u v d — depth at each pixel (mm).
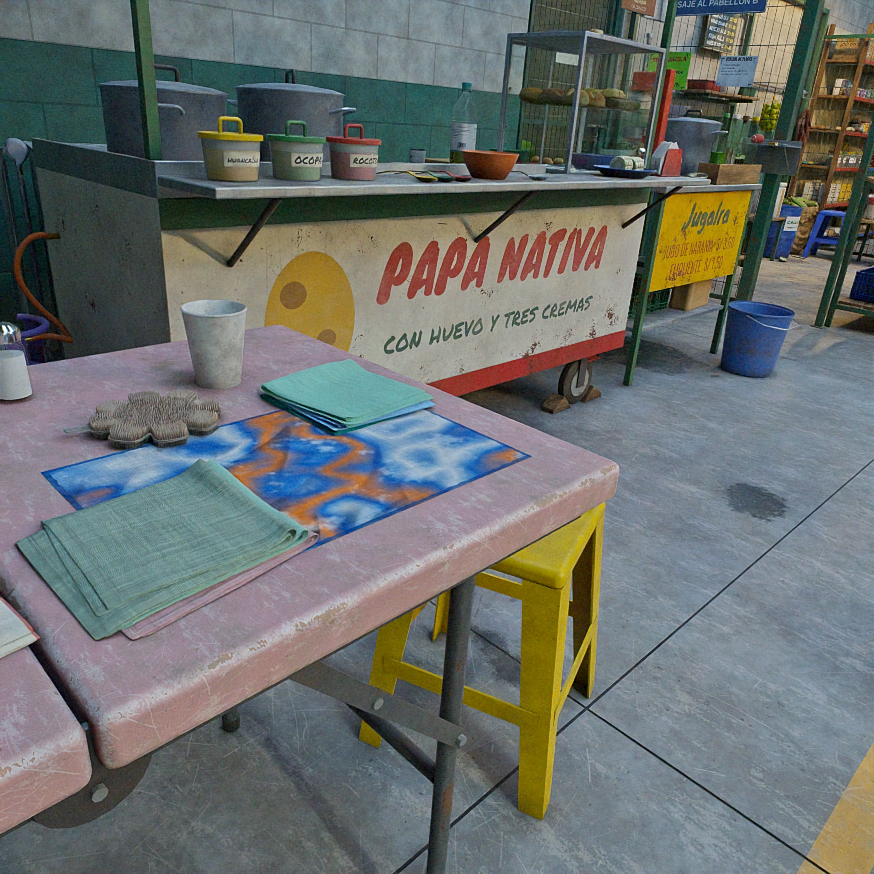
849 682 1524
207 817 1142
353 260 1806
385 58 3599
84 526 557
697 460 2518
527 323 2411
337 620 514
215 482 618
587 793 1228
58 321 1904
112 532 551
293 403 817
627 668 1520
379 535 597
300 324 1755
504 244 2193
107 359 952
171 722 436
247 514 586
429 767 858
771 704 1450
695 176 3401
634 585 1800
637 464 2456
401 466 715
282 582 529
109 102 1607
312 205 1664
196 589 504
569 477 718
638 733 1358
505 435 804
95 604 482
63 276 1908
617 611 1698
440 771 830
